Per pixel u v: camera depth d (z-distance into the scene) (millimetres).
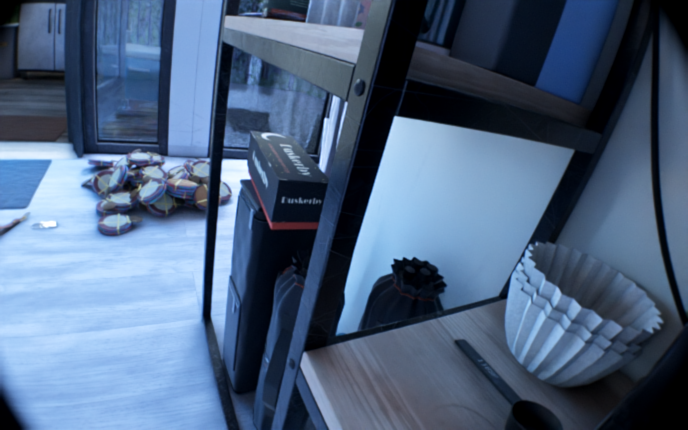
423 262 477
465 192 483
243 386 637
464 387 249
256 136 511
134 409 565
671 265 242
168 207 1155
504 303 364
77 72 1225
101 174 1156
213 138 588
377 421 210
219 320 809
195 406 605
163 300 819
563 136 267
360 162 186
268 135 531
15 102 1837
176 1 1324
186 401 608
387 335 282
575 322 231
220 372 656
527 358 272
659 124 273
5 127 1471
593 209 332
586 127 314
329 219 206
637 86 287
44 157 1306
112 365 628
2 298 668
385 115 178
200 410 600
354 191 194
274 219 406
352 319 764
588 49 268
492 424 223
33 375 548
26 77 2355
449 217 510
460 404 234
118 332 700
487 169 450
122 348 669
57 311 696
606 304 295
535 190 391
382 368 250
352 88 180
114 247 943
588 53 270
